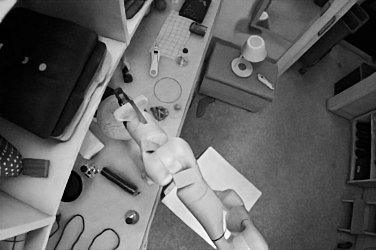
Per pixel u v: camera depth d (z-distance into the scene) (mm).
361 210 1770
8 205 352
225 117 2098
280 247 1801
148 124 495
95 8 455
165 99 1109
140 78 1125
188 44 1223
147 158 420
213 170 1220
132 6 568
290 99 2258
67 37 412
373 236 1702
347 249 1852
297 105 2250
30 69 387
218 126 2063
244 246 456
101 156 989
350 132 2258
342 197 2014
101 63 503
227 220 663
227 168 1233
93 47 446
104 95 983
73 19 514
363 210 1773
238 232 607
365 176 1919
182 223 1775
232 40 1834
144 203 955
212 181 1202
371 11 1985
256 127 2110
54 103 387
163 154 411
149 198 964
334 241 1866
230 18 1600
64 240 855
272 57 1861
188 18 1267
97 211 916
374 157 1802
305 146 2123
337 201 1995
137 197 958
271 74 1766
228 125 2078
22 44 393
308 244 1833
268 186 1956
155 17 1254
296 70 2388
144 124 496
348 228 1922
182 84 1144
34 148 455
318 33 1438
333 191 2021
